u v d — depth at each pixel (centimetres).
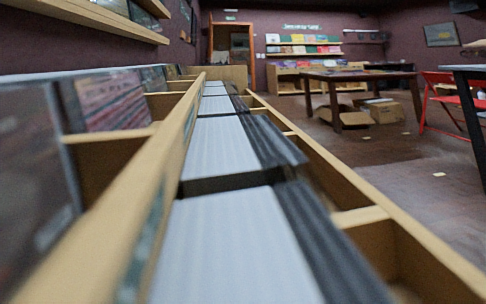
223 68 78.2
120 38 44.2
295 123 175.5
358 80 164.5
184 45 147.3
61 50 26.9
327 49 388.4
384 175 96.3
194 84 37.0
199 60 324.7
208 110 31.6
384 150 122.1
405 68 353.5
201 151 17.5
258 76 351.0
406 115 194.1
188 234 9.2
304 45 383.7
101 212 6.0
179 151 14.0
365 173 98.3
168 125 13.9
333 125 154.6
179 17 124.6
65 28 27.6
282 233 9.2
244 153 17.0
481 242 61.0
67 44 28.0
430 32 330.9
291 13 393.8
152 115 26.6
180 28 128.6
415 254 12.5
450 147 124.7
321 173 23.3
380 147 126.3
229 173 14.1
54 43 25.7
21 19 21.2
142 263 6.5
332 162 21.7
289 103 254.0
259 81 349.3
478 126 84.7
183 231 9.4
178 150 13.6
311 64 352.9
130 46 49.7
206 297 6.7
